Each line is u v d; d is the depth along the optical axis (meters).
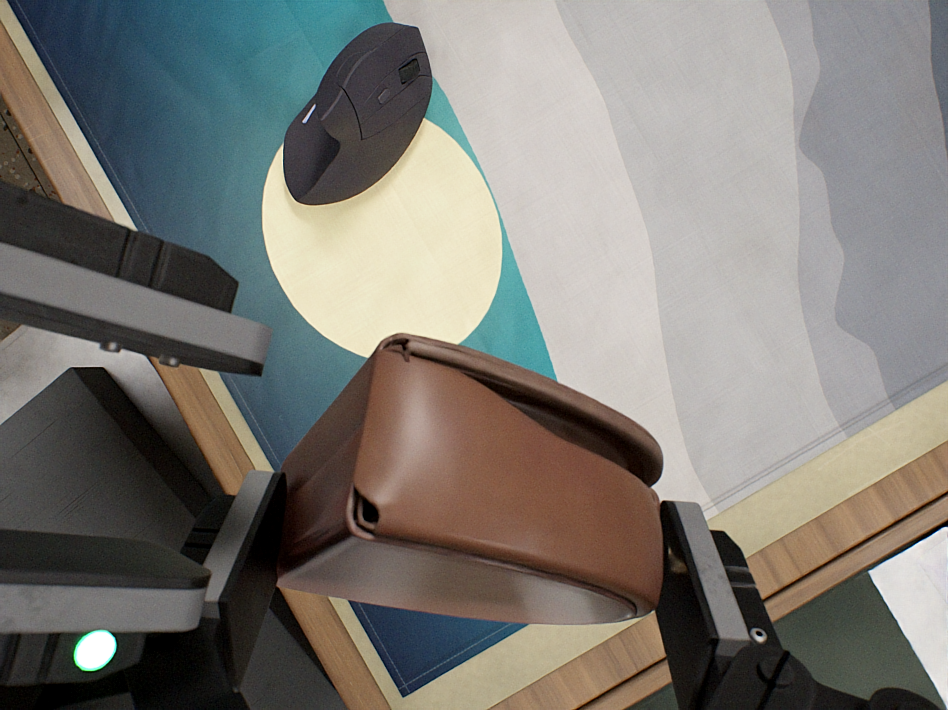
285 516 0.154
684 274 0.449
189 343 0.092
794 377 0.447
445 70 0.452
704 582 0.130
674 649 0.138
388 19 0.453
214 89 0.452
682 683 0.132
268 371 0.447
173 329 0.090
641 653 0.446
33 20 0.453
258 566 0.138
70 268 0.082
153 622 0.090
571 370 0.447
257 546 0.136
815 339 0.448
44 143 0.454
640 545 0.115
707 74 0.452
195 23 0.453
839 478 0.447
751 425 0.447
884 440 0.448
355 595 0.159
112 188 0.451
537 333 0.448
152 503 1.112
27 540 0.094
